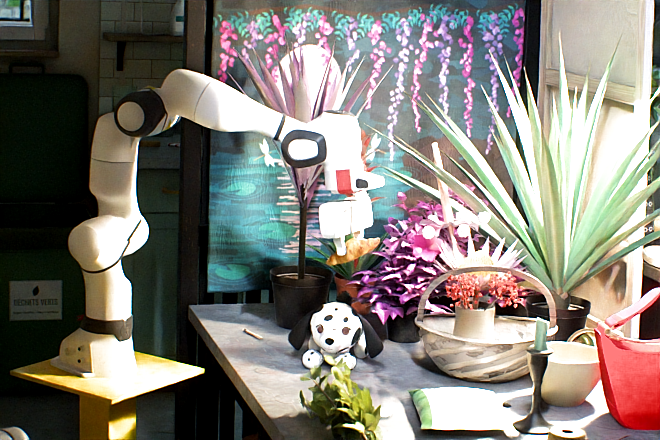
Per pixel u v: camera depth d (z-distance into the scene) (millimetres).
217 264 3993
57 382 3330
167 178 5041
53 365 3457
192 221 3966
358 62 4010
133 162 3343
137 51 5561
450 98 4113
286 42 3657
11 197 5443
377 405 3170
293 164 3202
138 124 3217
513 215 3585
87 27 5492
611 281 3777
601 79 3772
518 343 3300
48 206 5467
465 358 3322
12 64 5411
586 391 3195
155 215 5052
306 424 3014
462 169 3813
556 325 3552
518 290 3835
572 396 3188
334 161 3182
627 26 3623
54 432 4743
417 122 4117
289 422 3021
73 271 5085
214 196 3954
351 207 3192
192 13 3859
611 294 3780
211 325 3778
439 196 3700
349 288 3942
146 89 3297
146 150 5154
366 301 3729
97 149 3314
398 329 3692
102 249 3290
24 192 5459
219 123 3238
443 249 3402
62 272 5073
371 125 4070
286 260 4056
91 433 3448
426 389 3171
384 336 3759
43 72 5449
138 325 5114
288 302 3755
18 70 5438
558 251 3467
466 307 3450
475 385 3358
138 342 5125
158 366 3509
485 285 3366
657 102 6244
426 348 3398
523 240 3606
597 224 3514
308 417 3061
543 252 3552
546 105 4103
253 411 3196
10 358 5085
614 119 3719
